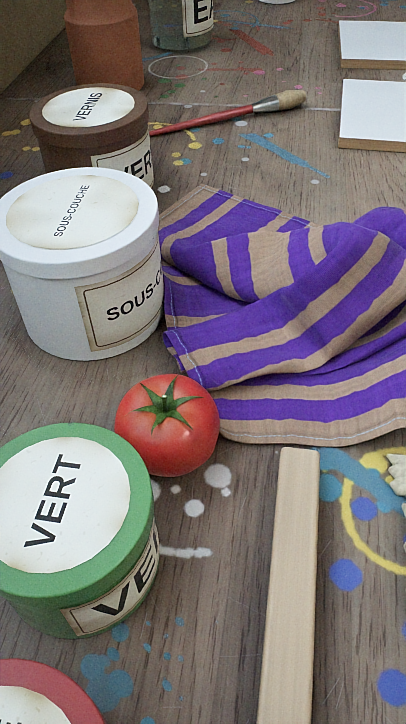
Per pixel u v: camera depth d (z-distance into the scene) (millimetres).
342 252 334
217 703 244
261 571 283
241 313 381
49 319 358
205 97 664
